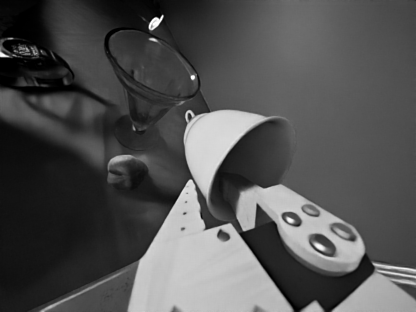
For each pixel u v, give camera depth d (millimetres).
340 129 194
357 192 191
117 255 141
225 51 318
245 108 313
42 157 133
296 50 213
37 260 103
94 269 124
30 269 98
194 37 385
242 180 90
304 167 244
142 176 170
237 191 76
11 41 114
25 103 140
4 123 122
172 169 238
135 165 161
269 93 265
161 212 194
